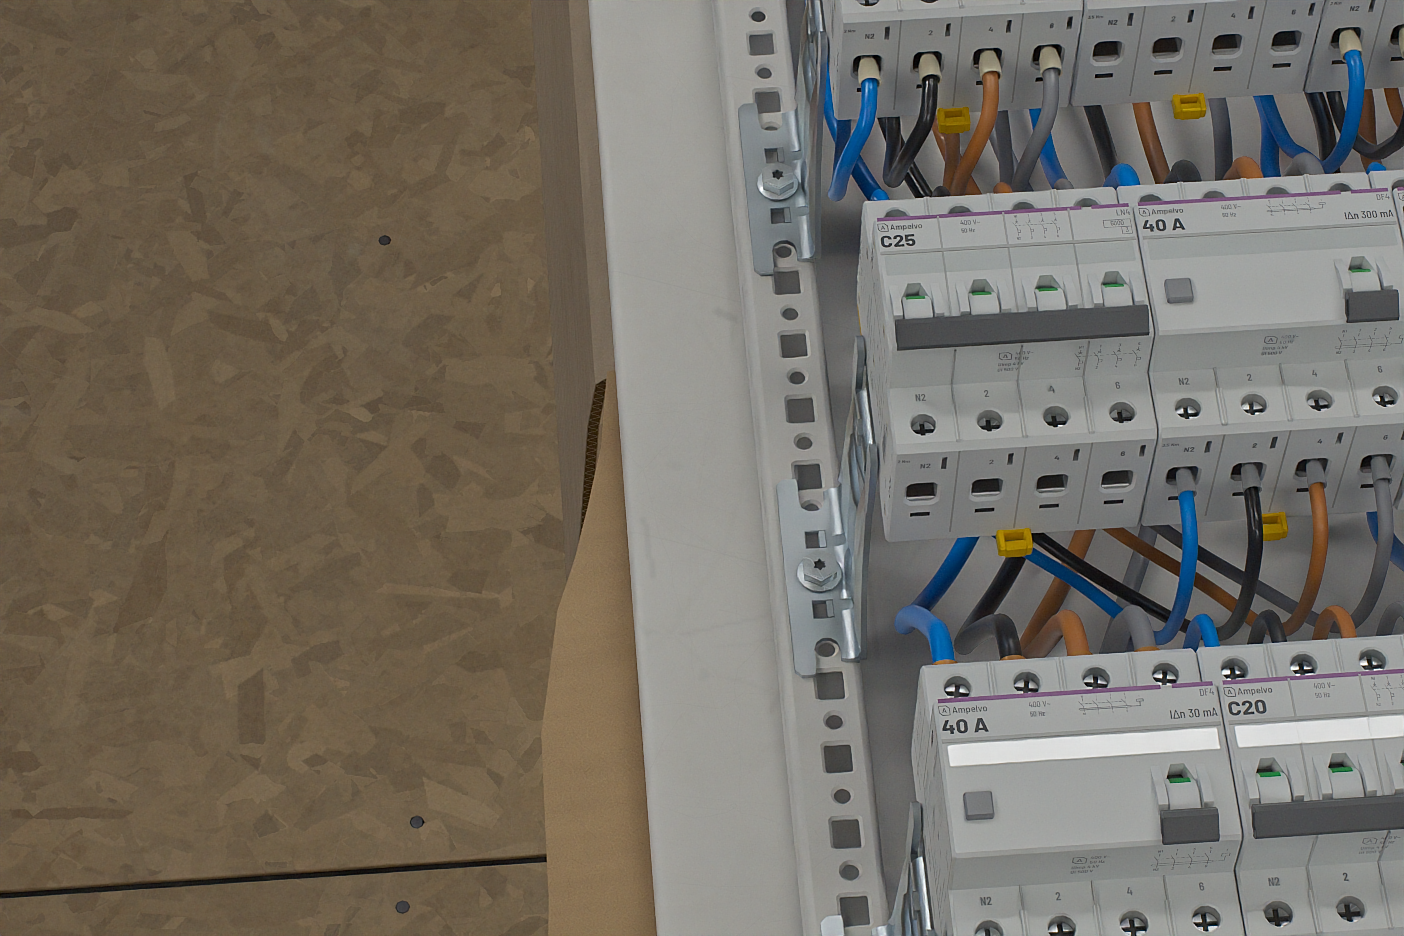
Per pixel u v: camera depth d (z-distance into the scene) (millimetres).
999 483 946
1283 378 932
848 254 1160
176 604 2046
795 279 1155
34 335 2150
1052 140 1168
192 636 2034
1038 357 924
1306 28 1021
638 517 1104
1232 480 948
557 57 1307
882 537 1100
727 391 1130
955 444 923
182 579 2055
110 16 2288
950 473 933
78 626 2038
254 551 2066
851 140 1014
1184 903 850
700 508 1106
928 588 1052
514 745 1996
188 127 2238
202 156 2226
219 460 2101
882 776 1054
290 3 2295
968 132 1188
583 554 1124
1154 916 848
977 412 927
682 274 1156
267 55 2271
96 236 2191
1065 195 967
